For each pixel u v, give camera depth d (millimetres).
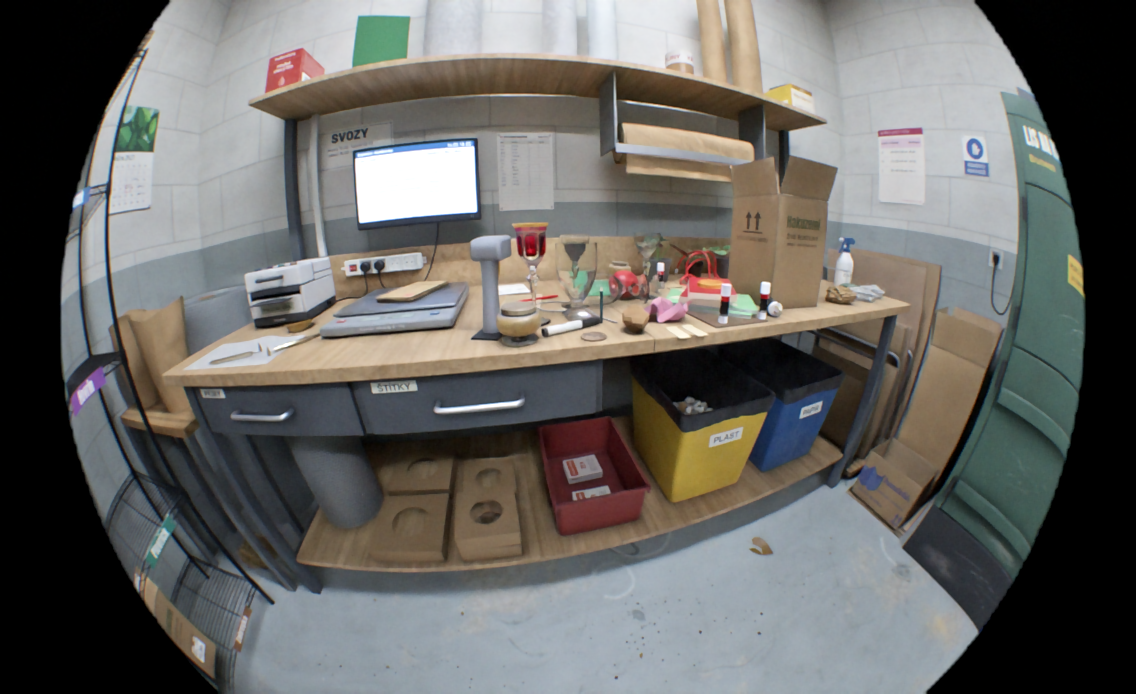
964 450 523
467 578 874
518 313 543
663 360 1242
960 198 770
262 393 473
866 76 1077
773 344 1356
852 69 1147
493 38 945
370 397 529
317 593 674
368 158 875
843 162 1429
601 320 677
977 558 289
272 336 602
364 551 744
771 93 1092
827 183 656
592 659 618
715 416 844
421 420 564
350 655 506
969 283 799
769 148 1308
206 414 443
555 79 912
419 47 894
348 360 499
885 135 1105
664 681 528
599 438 1245
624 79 910
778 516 1039
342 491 789
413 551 729
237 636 295
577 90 1010
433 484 998
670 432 928
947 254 909
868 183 1309
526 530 896
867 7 812
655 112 1159
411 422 561
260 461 724
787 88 999
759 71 965
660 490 1043
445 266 1109
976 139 563
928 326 1020
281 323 716
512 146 1087
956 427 697
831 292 825
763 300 661
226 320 751
